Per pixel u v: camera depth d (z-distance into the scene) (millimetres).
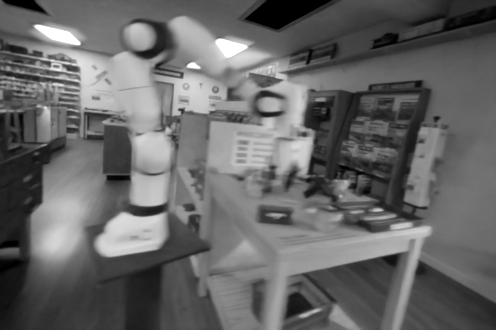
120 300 1472
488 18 1922
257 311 1237
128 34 613
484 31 2021
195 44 676
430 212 2374
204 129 2701
